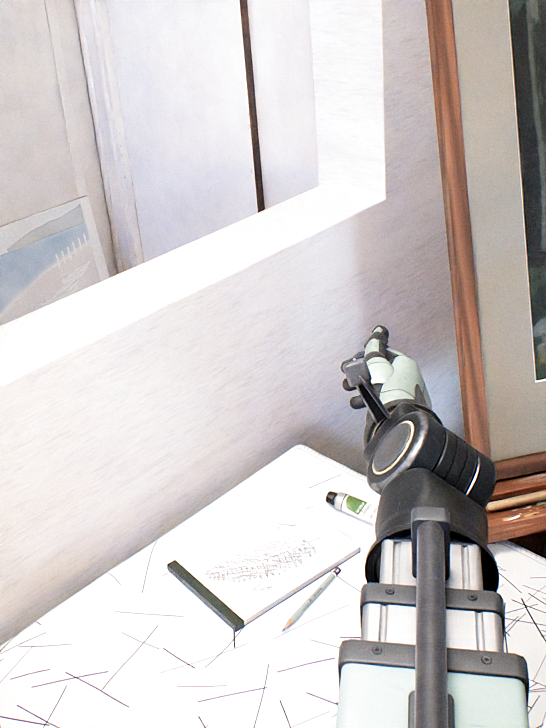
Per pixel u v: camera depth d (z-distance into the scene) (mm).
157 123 2054
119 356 1232
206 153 1969
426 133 1597
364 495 1308
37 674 1073
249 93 1816
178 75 1942
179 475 1374
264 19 1744
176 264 1398
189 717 994
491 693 451
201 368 1349
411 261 1665
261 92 1821
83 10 2069
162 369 1294
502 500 1185
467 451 653
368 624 508
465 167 1147
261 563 1187
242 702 1004
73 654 1095
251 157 1870
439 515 523
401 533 576
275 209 1575
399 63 1495
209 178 1992
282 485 1350
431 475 614
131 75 2060
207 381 1365
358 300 1581
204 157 1978
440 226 1703
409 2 1474
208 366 1359
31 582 1223
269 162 1877
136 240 2268
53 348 1183
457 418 1936
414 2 1482
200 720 988
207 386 1368
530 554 1162
